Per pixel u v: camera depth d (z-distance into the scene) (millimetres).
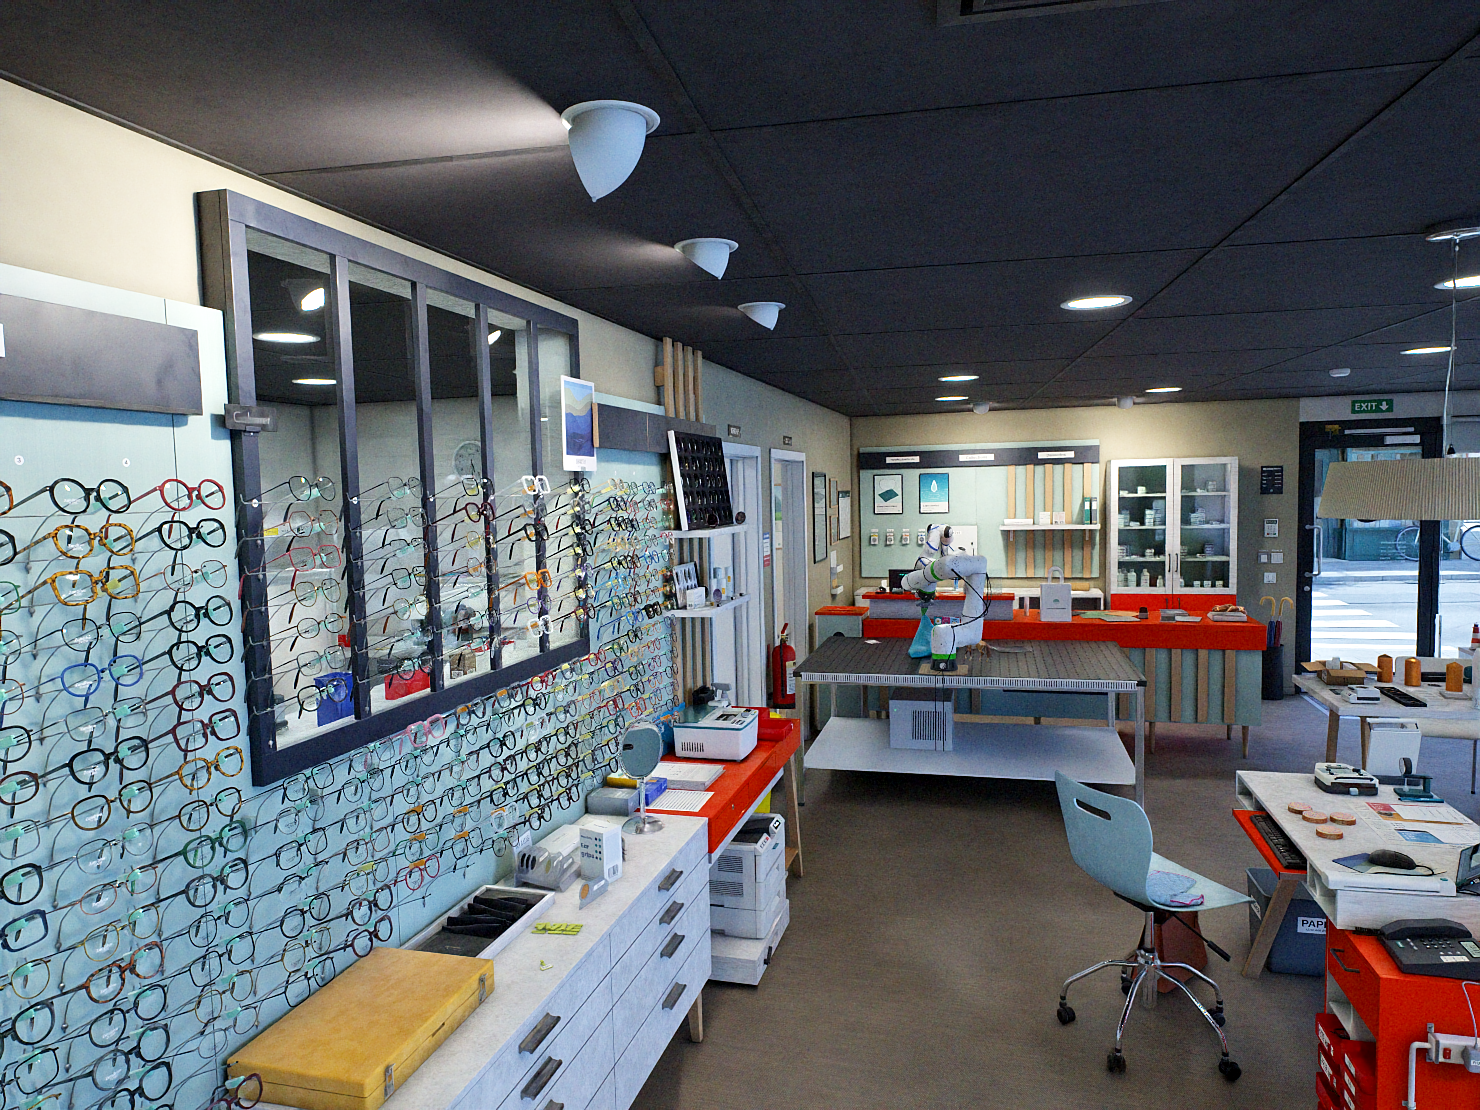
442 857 2443
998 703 6620
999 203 2200
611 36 1347
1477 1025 2261
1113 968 3634
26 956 1412
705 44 1378
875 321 3749
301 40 1337
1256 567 8081
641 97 1559
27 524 1415
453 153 1793
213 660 1571
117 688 1531
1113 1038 3179
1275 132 1787
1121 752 5693
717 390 4897
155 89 1484
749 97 1569
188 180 1749
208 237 1764
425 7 1255
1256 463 8020
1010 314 3665
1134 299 3419
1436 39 1419
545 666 2933
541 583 2855
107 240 1591
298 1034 1827
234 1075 1747
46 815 1442
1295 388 7100
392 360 4501
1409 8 1322
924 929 3989
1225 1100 2849
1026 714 6574
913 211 2248
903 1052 3129
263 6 1242
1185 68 1498
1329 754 5168
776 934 3841
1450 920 2432
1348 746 6513
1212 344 4631
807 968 3690
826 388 6276
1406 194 2207
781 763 4146
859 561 9003
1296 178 2068
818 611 6947
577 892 2614
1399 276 3129
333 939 2050
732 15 1296
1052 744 5902
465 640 6111
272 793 1787
